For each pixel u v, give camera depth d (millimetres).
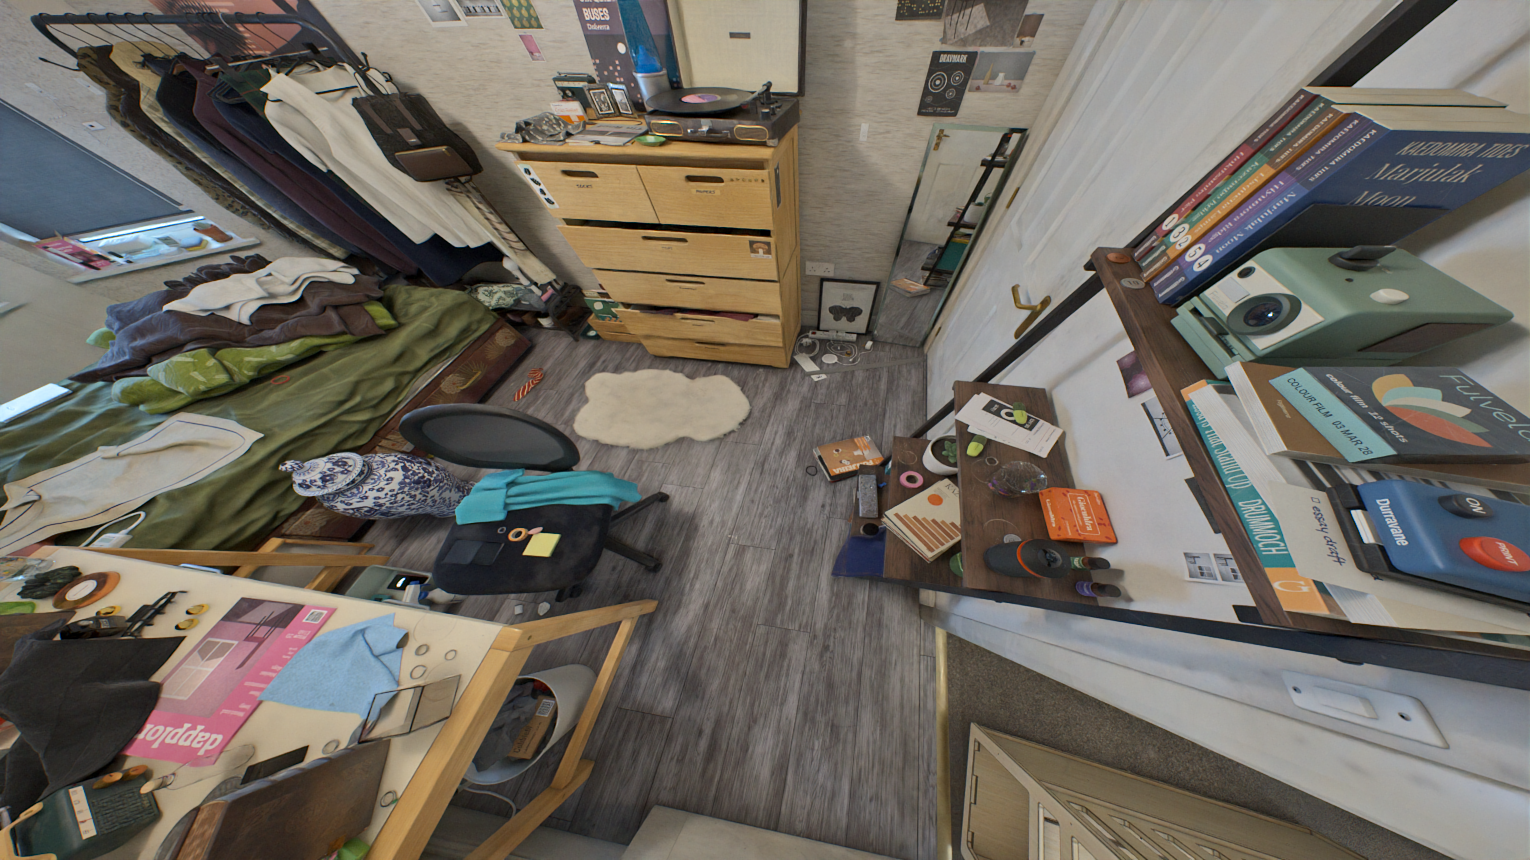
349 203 1478
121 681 649
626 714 1174
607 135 1059
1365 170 256
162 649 697
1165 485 489
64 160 1451
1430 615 183
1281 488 223
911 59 1068
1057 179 957
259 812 466
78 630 677
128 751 611
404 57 1238
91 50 1186
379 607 741
